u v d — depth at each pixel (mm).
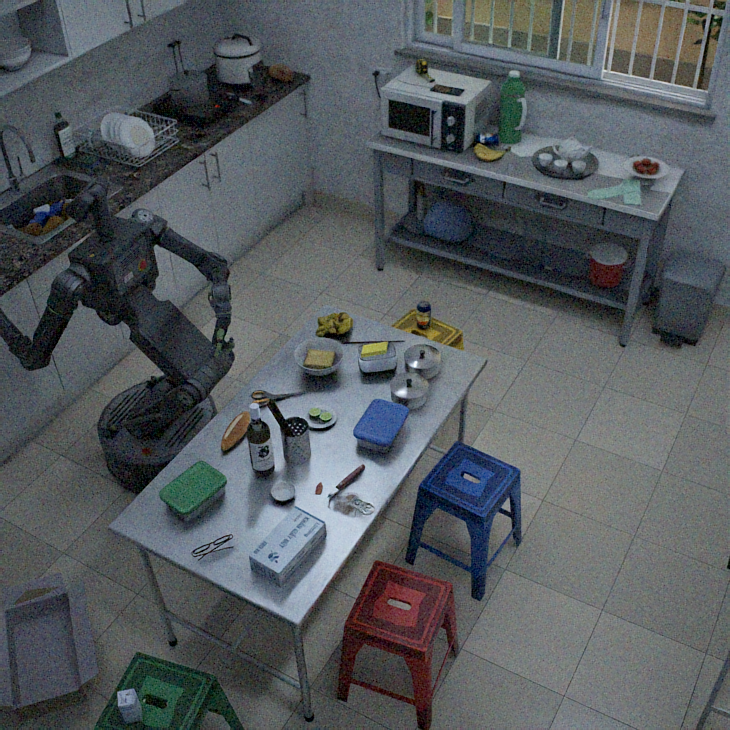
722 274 4233
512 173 4161
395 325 3882
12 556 3539
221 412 3110
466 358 3292
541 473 3807
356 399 3142
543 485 3755
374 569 2916
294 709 3020
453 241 4779
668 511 3625
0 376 3668
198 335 3427
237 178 4722
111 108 4414
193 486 2774
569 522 3601
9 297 3576
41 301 3744
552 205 4098
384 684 3083
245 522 2738
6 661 3052
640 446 3907
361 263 5031
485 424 4041
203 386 3344
